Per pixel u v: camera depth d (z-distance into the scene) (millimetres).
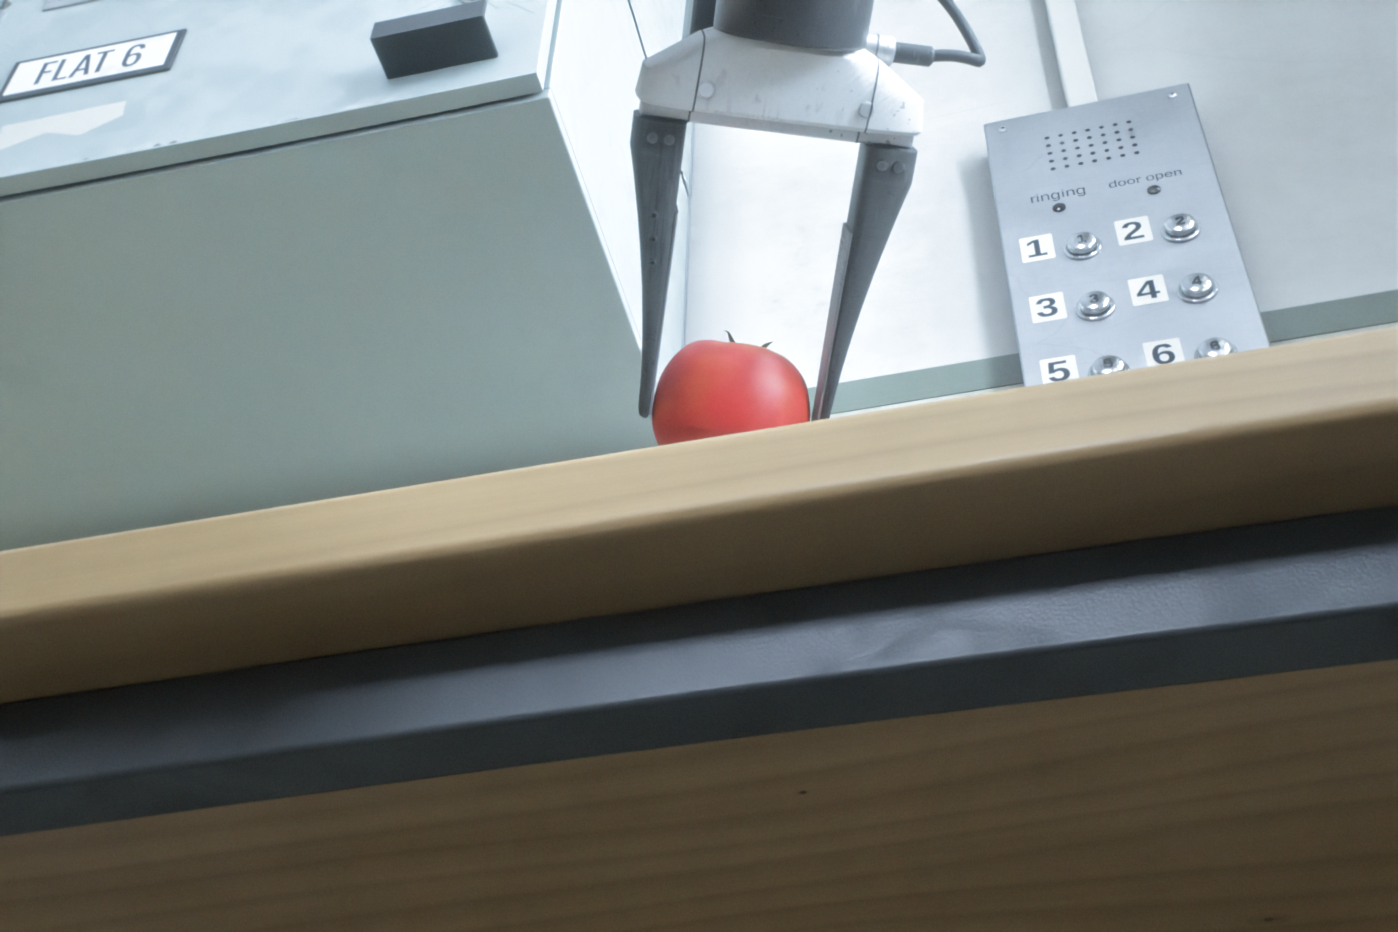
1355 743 462
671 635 423
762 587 425
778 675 406
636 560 419
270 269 867
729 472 414
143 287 878
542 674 424
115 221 849
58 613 441
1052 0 1157
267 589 431
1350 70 1048
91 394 932
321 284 873
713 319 1035
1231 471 392
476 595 430
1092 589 401
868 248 656
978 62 643
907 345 975
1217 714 456
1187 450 388
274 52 860
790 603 421
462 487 435
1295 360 395
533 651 431
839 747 471
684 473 418
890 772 479
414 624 439
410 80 808
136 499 989
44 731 454
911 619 408
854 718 412
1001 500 401
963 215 1045
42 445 960
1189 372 400
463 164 819
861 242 655
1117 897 520
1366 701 450
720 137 1169
